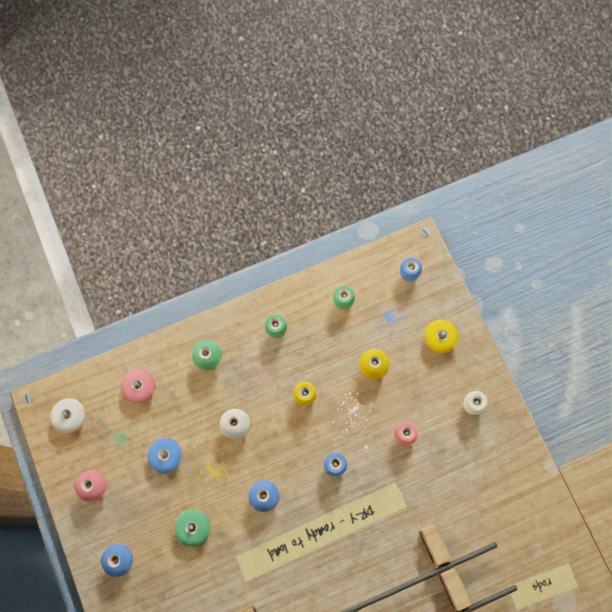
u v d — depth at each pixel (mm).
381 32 1706
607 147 658
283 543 575
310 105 1667
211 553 574
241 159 1640
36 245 1602
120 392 604
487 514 578
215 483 586
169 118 1665
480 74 1677
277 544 575
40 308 1570
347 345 610
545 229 642
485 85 1671
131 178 1634
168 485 587
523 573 567
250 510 581
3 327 1562
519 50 1690
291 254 641
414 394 600
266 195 1620
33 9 1734
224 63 1694
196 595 568
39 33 1720
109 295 1574
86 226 1610
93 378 607
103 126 1663
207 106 1670
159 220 1611
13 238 1606
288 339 612
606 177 652
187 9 1728
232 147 1647
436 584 567
